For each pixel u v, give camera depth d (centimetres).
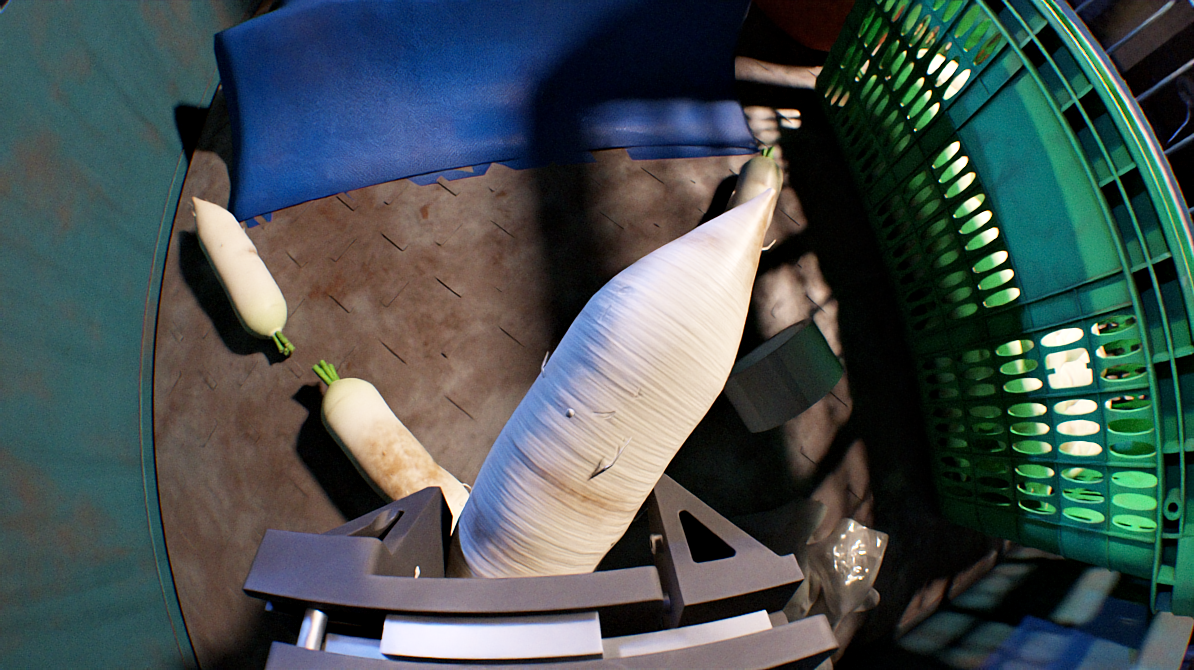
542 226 36.9
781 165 45.1
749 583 9.3
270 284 28.0
